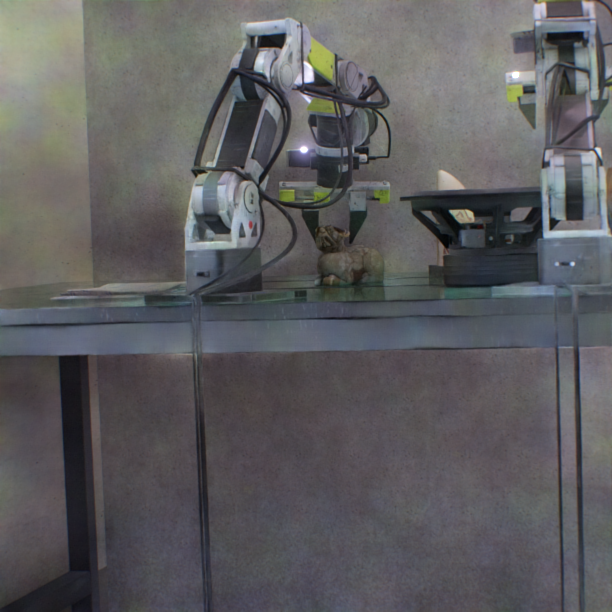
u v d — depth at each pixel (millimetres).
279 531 3294
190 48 3281
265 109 2290
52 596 2933
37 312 2203
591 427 3118
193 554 3346
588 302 2024
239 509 3314
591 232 2097
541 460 3147
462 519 3195
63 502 3204
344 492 3254
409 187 3182
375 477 3235
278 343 2134
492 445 3170
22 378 3045
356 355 3230
